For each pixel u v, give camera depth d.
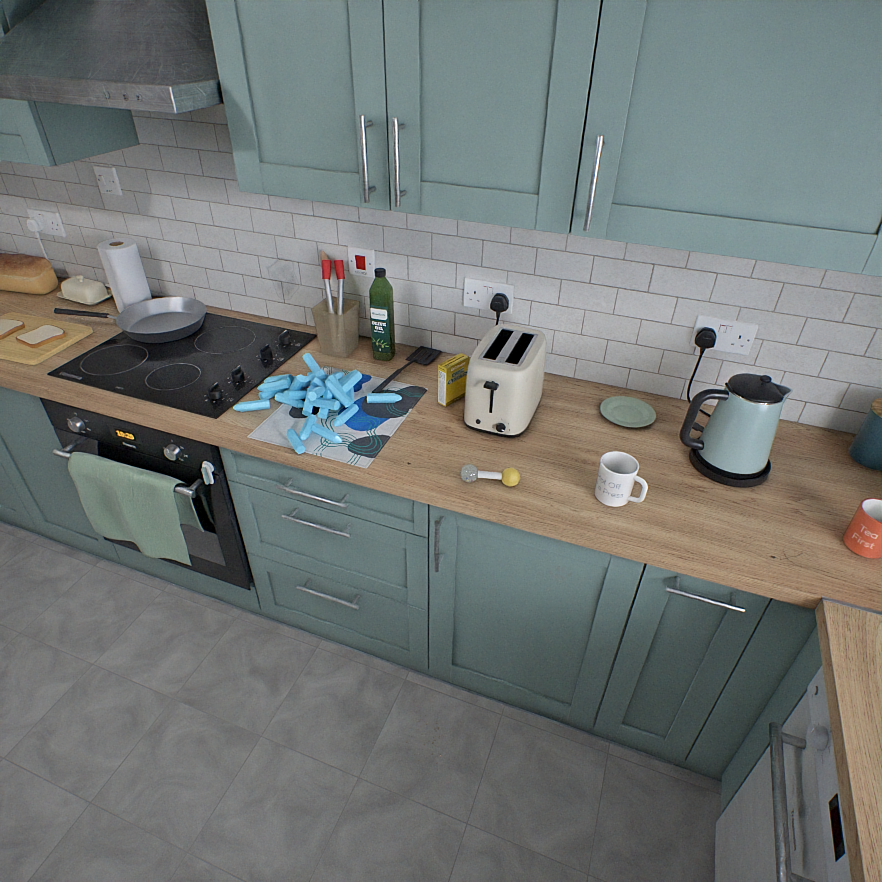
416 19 1.100
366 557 1.638
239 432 1.521
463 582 1.549
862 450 1.442
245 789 1.694
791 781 1.141
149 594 2.231
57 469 1.976
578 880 1.533
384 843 1.593
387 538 1.547
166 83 1.198
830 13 0.904
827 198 1.036
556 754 1.787
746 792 1.372
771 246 1.101
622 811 1.665
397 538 1.533
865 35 0.904
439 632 1.699
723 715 1.465
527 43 1.066
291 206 1.781
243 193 1.814
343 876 1.531
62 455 1.737
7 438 1.980
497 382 1.432
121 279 1.978
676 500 1.344
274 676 1.974
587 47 1.031
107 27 1.294
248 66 1.269
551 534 1.291
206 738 1.807
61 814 1.634
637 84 1.042
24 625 2.114
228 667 1.998
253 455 1.505
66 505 2.094
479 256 1.658
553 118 1.111
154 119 1.781
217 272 2.023
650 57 1.014
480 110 1.155
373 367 1.793
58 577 2.287
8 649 2.036
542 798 1.688
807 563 1.200
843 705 0.960
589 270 1.571
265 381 1.694
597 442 1.512
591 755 1.786
